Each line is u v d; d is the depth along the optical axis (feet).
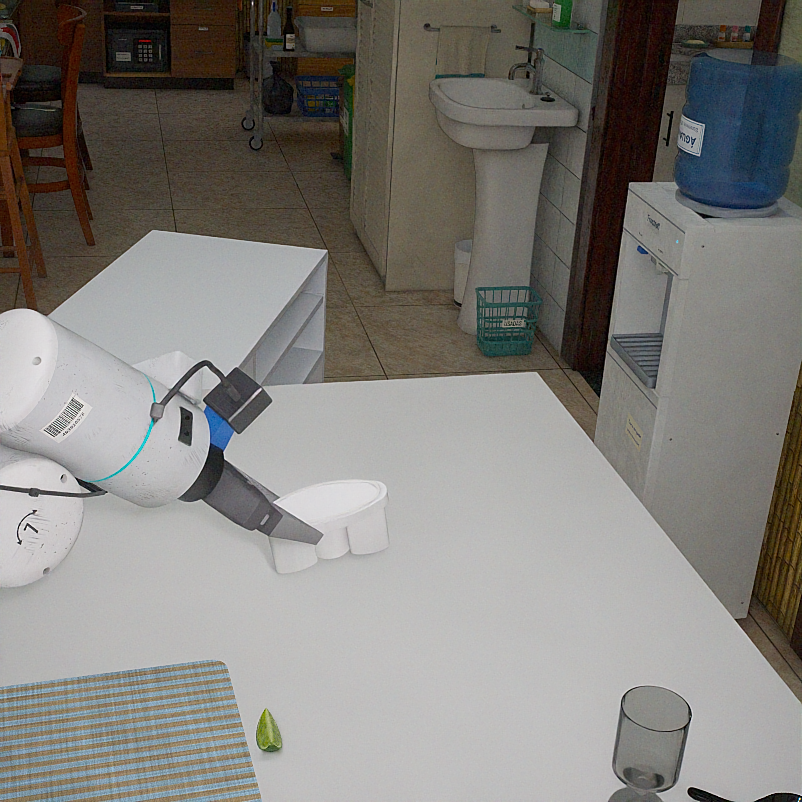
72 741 4.169
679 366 8.477
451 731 4.327
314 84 26.376
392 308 15.106
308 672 4.573
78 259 16.030
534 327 13.909
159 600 4.923
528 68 13.518
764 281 8.325
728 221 8.193
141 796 3.961
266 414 6.436
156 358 3.402
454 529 5.525
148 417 3.183
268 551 5.282
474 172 15.179
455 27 14.163
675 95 15.803
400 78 14.494
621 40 12.195
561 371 13.702
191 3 24.399
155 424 3.204
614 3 12.159
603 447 9.618
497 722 4.382
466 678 4.592
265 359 7.929
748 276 8.283
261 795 4.002
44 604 4.857
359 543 4.040
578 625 4.928
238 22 26.695
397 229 15.293
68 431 3.005
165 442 3.239
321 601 4.978
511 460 6.134
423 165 15.008
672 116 15.763
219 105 24.165
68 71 15.561
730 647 4.854
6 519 2.947
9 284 15.115
